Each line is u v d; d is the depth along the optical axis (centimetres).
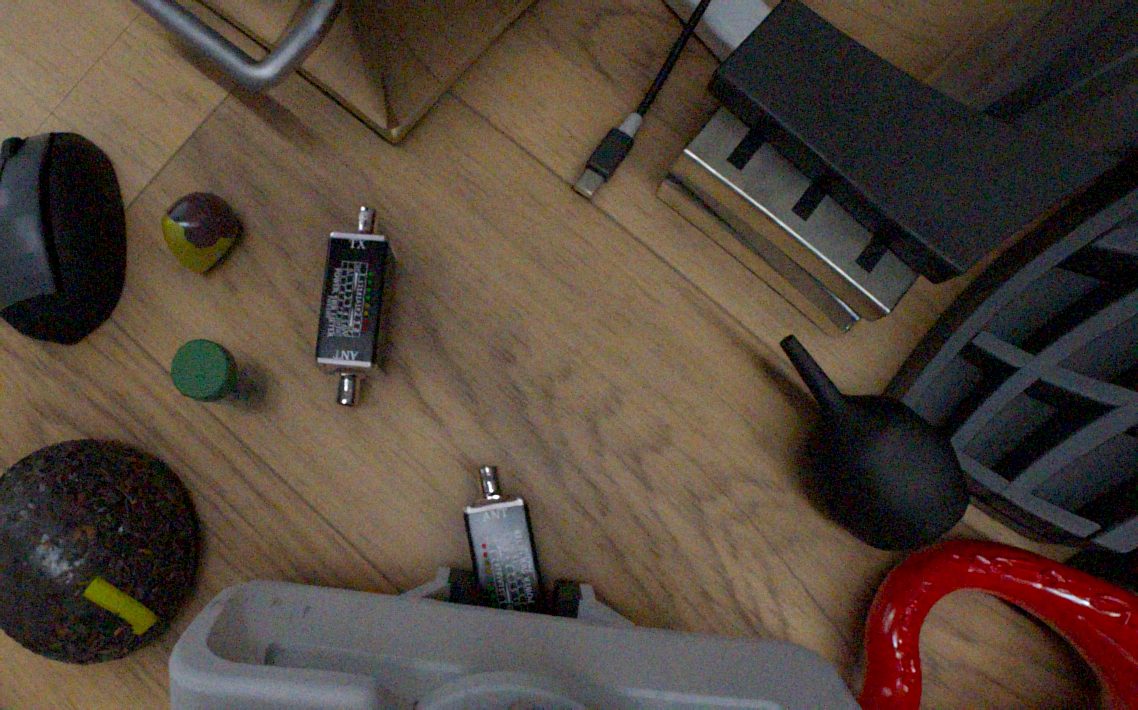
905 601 22.8
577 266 27.2
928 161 20.4
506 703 14.9
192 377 24.0
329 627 19.3
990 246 20.0
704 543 25.9
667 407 26.4
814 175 21.7
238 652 17.4
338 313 25.5
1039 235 24.5
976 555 22.8
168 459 28.7
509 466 27.0
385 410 27.7
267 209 28.9
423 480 27.4
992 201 20.1
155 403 28.9
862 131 20.7
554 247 27.3
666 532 26.1
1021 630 24.4
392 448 27.6
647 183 27.1
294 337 28.4
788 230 22.1
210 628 17.9
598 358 26.9
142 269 29.4
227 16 28.7
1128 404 22.8
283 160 28.9
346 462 27.8
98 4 30.7
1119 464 23.8
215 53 23.3
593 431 26.7
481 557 24.3
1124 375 23.8
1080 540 22.9
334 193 28.6
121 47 30.4
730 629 25.6
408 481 27.4
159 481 26.7
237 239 29.0
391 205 28.3
